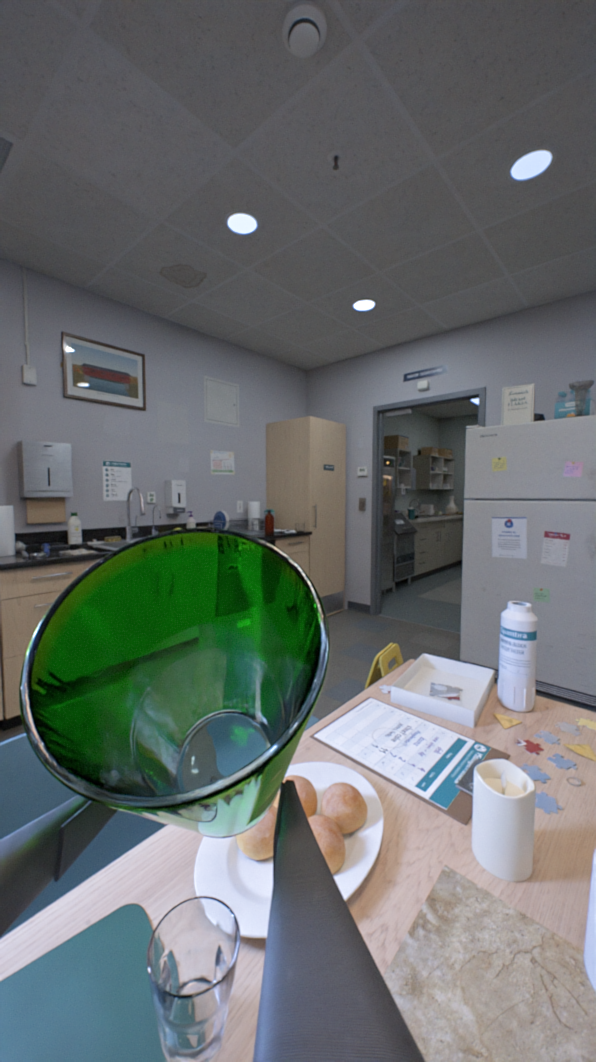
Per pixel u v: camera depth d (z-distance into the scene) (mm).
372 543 4076
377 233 2192
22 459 2453
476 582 2671
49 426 2652
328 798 602
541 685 2465
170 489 3238
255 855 538
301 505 3851
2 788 698
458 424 7228
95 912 480
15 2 1166
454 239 2243
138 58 1316
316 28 1201
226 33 1244
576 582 2298
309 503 3784
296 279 2659
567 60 1322
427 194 1909
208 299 2929
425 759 752
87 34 1246
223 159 1709
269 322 3318
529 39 1261
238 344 3795
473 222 2104
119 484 3014
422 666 1161
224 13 1192
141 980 410
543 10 1186
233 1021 381
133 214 2045
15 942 448
